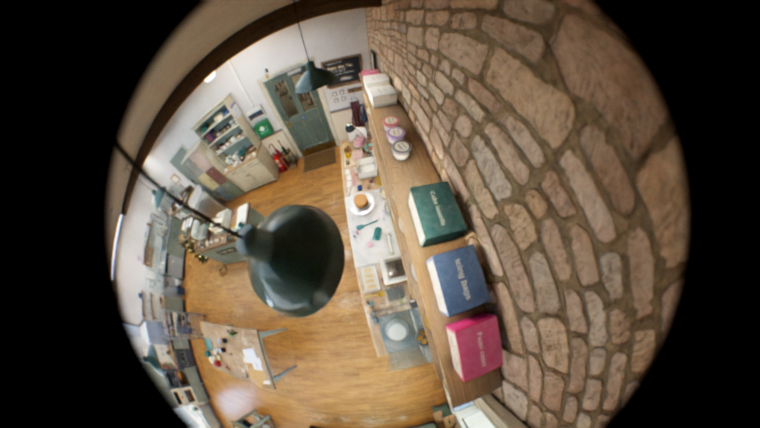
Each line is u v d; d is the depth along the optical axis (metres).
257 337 1.298
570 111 0.142
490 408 0.382
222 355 1.023
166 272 1.307
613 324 0.076
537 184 0.284
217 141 1.867
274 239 0.313
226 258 2.161
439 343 0.522
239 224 1.696
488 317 0.465
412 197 0.632
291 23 0.528
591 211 0.157
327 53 1.610
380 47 1.143
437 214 0.600
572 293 0.202
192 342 1.277
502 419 0.269
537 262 0.311
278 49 1.190
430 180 0.802
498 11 0.122
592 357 0.092
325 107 2.535
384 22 0.755
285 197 2.998
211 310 1.890
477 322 0.457
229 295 2.124
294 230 0.354
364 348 2.001
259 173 2.757
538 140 0.244
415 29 0.468
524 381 0.296
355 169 1.955
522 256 0.375
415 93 0.792
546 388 0.181
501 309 0.488
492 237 0.506
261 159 2.548
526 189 0.319
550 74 0.140
